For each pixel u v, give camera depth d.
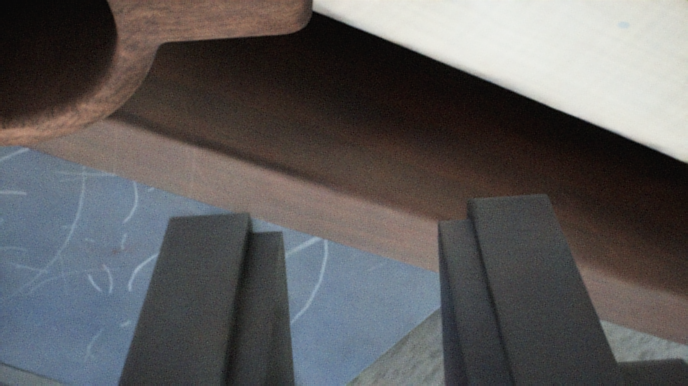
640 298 0.823
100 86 0.497
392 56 0.805
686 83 0.742
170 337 0.093
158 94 0.734
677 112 0.758
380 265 1.264
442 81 0.812
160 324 0.095
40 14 0.539
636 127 0.778
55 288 1.337
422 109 0.798
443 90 0.810
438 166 0.787
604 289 0.817
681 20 0.709
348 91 0.783
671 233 0.836
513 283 0.097
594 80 0.748
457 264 0.105
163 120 0.729
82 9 0.533
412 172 0.778
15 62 0.527
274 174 0.747
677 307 0.828
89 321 1.373
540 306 0.094
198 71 0.749
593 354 0.086
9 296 1.354
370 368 1.832
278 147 0.750
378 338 1.350
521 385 0.083
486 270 0.100
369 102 0.786
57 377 1.456
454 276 0.103
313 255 1.262
